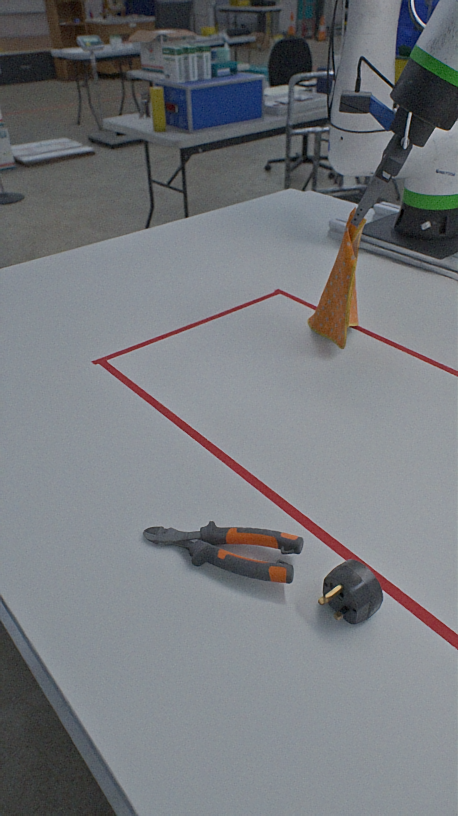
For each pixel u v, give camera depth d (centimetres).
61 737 140.8
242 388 98.1
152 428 90.0
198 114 312.4
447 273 130.2
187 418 91.8
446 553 69.5
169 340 111.7
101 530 73.6
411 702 55.5
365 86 118.0
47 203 470.2
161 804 49.3
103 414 93.2
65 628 62.7
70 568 69.0
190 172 533.6
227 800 49.4
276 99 376.0
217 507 76.2
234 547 70.8
